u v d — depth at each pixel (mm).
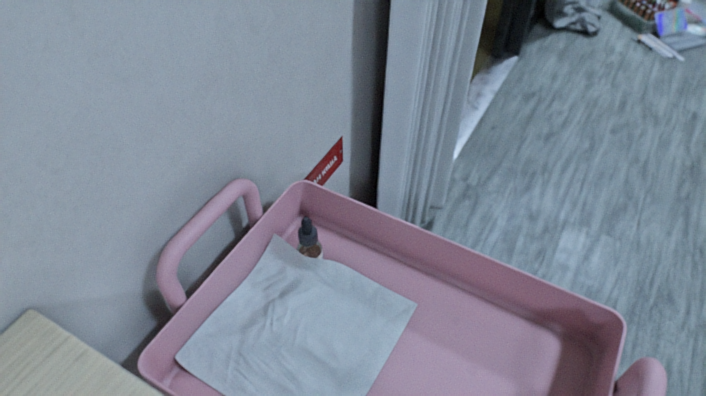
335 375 566
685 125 1869
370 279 651
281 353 583
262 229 637
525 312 617
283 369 571
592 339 589
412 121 945
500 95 1989
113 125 426
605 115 1908
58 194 403
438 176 1415
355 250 681
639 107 1939
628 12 2332
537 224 1559
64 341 396
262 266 656
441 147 1334
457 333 601
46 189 392
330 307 623
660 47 2202
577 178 1689
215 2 478
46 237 408
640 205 1610
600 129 1854
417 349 588
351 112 857
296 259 642
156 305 573
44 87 360
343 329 603
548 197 1633
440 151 1345
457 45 1038
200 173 554
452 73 1089
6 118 344
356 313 617
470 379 564
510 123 1877
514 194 1642
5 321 404
